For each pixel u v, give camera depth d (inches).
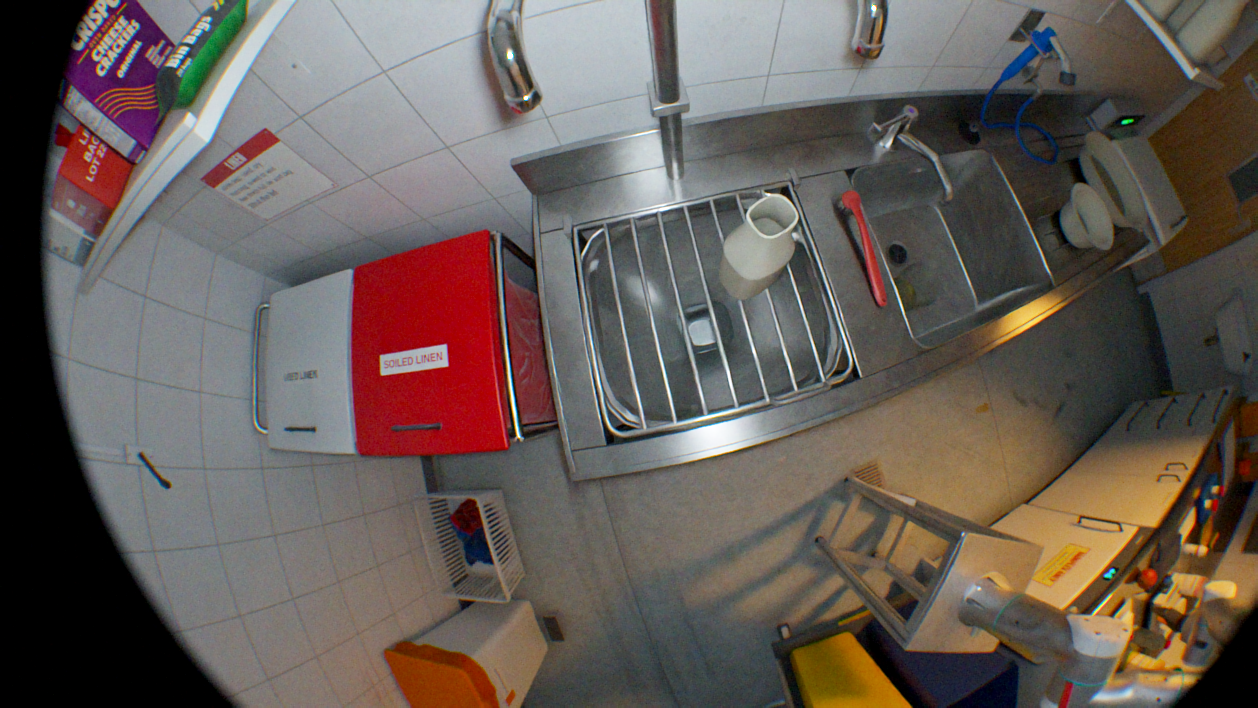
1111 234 25.82
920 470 51.02
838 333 26.02
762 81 25.14
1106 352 56.99
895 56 24.69
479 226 32.84
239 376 18.75
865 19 8.99
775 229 22.97
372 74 14.67
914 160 32.11
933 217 43.09
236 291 20.86
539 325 38.34
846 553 41.83
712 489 50.85
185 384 11.33
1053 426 51.81
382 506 33.25
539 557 44.75
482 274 26.97
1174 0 10.50
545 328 25.33
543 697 31.57
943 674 19.08
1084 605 14.85
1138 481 26.44
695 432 23.14
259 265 23.71
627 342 24.74
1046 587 21.74
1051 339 59.08
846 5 19.62
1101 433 49.56
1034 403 54.13
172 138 3.52
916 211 43.35
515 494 48.90
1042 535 32.01
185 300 13.50
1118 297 62.32
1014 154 33.48
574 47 18.66
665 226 31.65
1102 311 61.04
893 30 22.05
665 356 33.45
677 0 17.53
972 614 17.34
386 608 23.04
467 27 15.01
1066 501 36.08
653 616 41.52
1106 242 25.50
